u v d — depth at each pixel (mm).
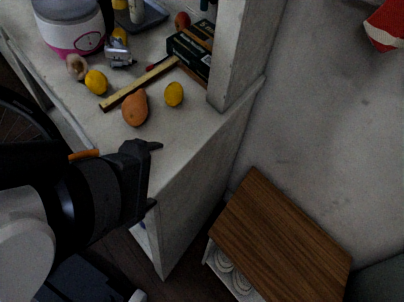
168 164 499
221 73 541
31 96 1627
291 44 659
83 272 899
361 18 517
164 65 675
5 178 171
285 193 976
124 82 629
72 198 211
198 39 732
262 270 785
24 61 1032
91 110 553
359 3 508
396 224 686
